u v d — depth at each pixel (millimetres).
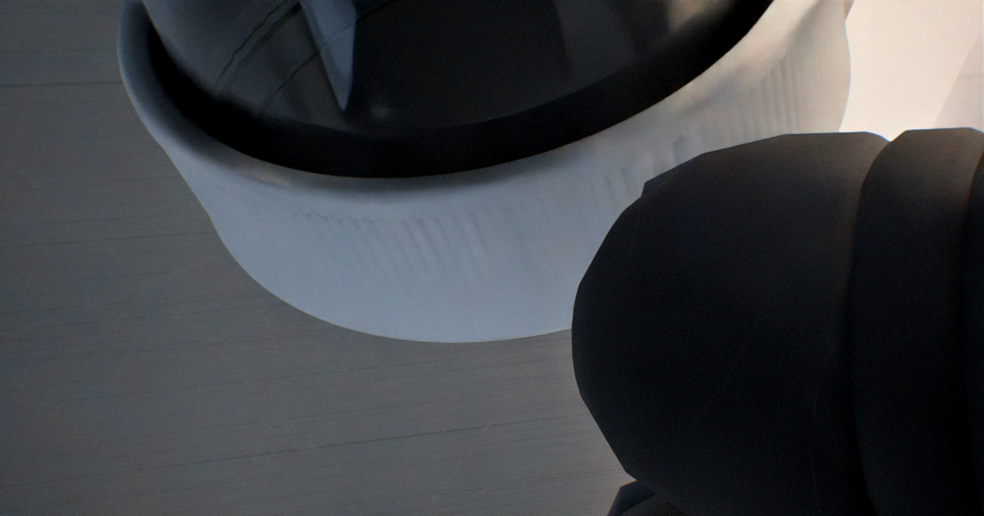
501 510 319
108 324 262
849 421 103
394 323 203
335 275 200
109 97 241
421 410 297
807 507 106
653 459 108
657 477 108
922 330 100
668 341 105
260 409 283
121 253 256
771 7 193
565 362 304
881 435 102
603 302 108
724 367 103
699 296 104
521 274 195
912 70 273
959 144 106
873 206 103
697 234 105
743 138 194
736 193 106
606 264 109
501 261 193
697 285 104
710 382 104
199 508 289
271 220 196
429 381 294
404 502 308
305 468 294
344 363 284
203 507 290
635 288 106
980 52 268
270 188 192
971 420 101
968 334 100
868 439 102
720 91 188
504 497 317
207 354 272
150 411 274
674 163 190
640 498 135
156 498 285
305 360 281
